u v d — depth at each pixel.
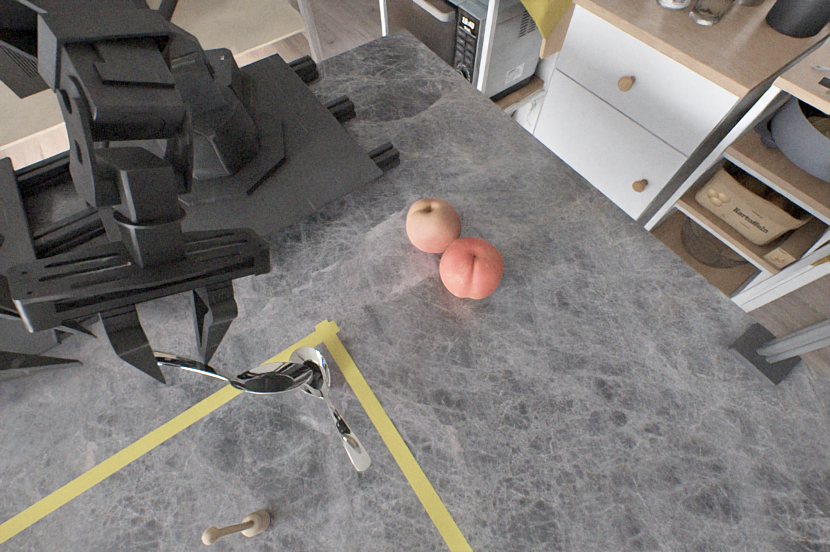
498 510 0.404
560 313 0.509
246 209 0.548
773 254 0.826
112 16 0.201
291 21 1.904
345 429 0.423
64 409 0.453
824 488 0.412
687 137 0.838
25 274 0.228
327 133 0.620
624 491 0.412
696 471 0.421
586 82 0.964
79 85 0.190
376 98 0.715
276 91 0.670
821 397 0.457
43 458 0.429
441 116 0.692
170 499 0.409
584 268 0.542
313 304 0.517
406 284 0.531
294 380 0.313
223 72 0.610
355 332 0.498
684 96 0.798
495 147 0.654
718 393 0.460
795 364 0.464
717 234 0.897
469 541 0.391
